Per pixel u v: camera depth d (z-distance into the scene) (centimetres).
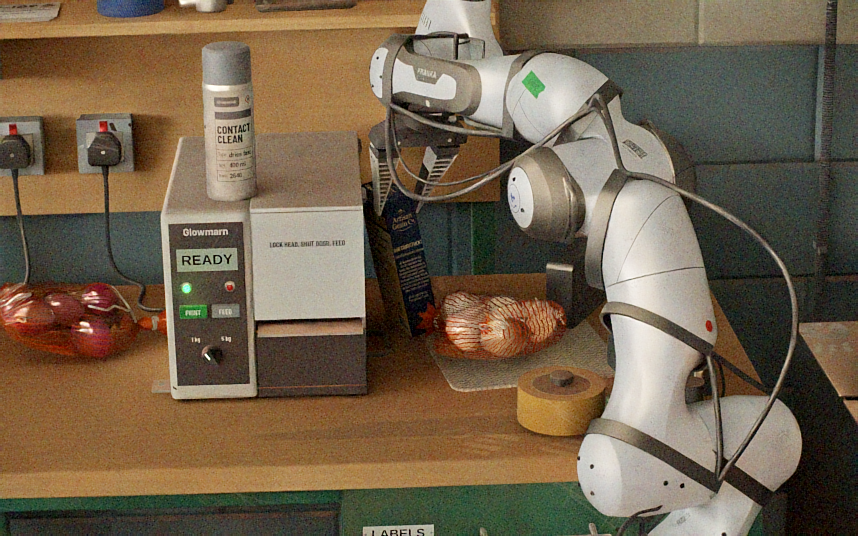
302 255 261.0
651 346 212.0
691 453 209.6
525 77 232.6
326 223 259.8
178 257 259.5
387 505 255.4
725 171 329.7
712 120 326.8
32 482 247.0
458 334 269.3
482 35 258.2
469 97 238.8
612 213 215.8
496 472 250.1
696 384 256.1
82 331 278.5
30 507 253.2
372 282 312.7
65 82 308.3
